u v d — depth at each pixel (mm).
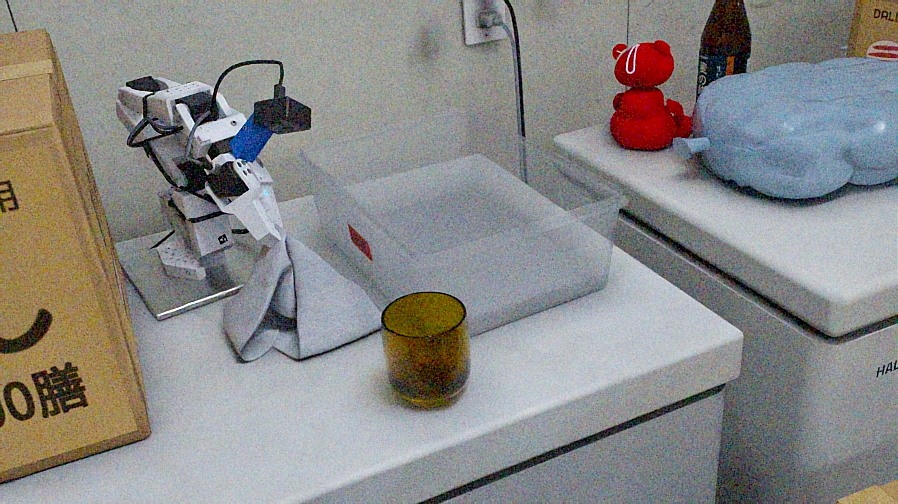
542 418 784
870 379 990
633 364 823
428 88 1344
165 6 1136
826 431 999
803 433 1010
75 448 753
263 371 858
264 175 903
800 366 979
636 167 1227
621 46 1249
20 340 695
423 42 1310
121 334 729
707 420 895
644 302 917
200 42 1172
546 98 1445
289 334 908
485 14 1306
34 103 682
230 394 829
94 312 709
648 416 859
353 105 1303
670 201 1130
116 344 729
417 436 755
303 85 1257
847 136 1048
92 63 1126
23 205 653
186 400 827
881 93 1096
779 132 1052
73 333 709
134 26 1130
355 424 776
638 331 871
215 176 862
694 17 1507
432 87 1347
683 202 1118
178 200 965
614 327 880
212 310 969
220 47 1186
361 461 733
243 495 708
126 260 1073
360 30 1260
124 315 812
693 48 1533
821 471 1028
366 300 922
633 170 1219
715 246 1060
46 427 735
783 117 1056
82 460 762
